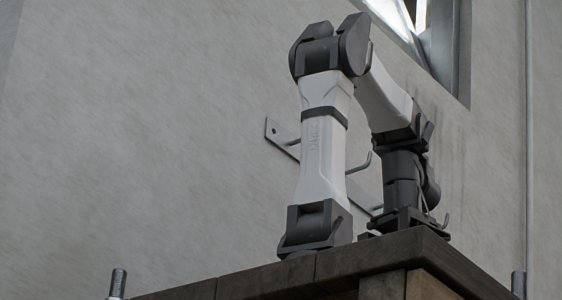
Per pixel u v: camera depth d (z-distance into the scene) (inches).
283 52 94.39
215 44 88.20
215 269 82.56
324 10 100.17
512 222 116.80
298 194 71.25
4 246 69.07
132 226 77.46
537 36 131.29
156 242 78.79
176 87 83.83
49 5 76.25
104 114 77.85
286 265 61.57
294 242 70.20
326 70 74.40
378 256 58.45
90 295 73.30
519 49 126.97
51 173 73.19
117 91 79.26
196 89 85.41
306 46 75.10
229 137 86.98
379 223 79.08
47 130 73.74
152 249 78.36
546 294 118.96
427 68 118.23
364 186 98.65
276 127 91.13
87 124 76.48
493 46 122.41
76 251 73.28
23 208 70.84
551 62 132.53
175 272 79.50
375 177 100.19
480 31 120.97
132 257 76.81
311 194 70.85
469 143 113.78
